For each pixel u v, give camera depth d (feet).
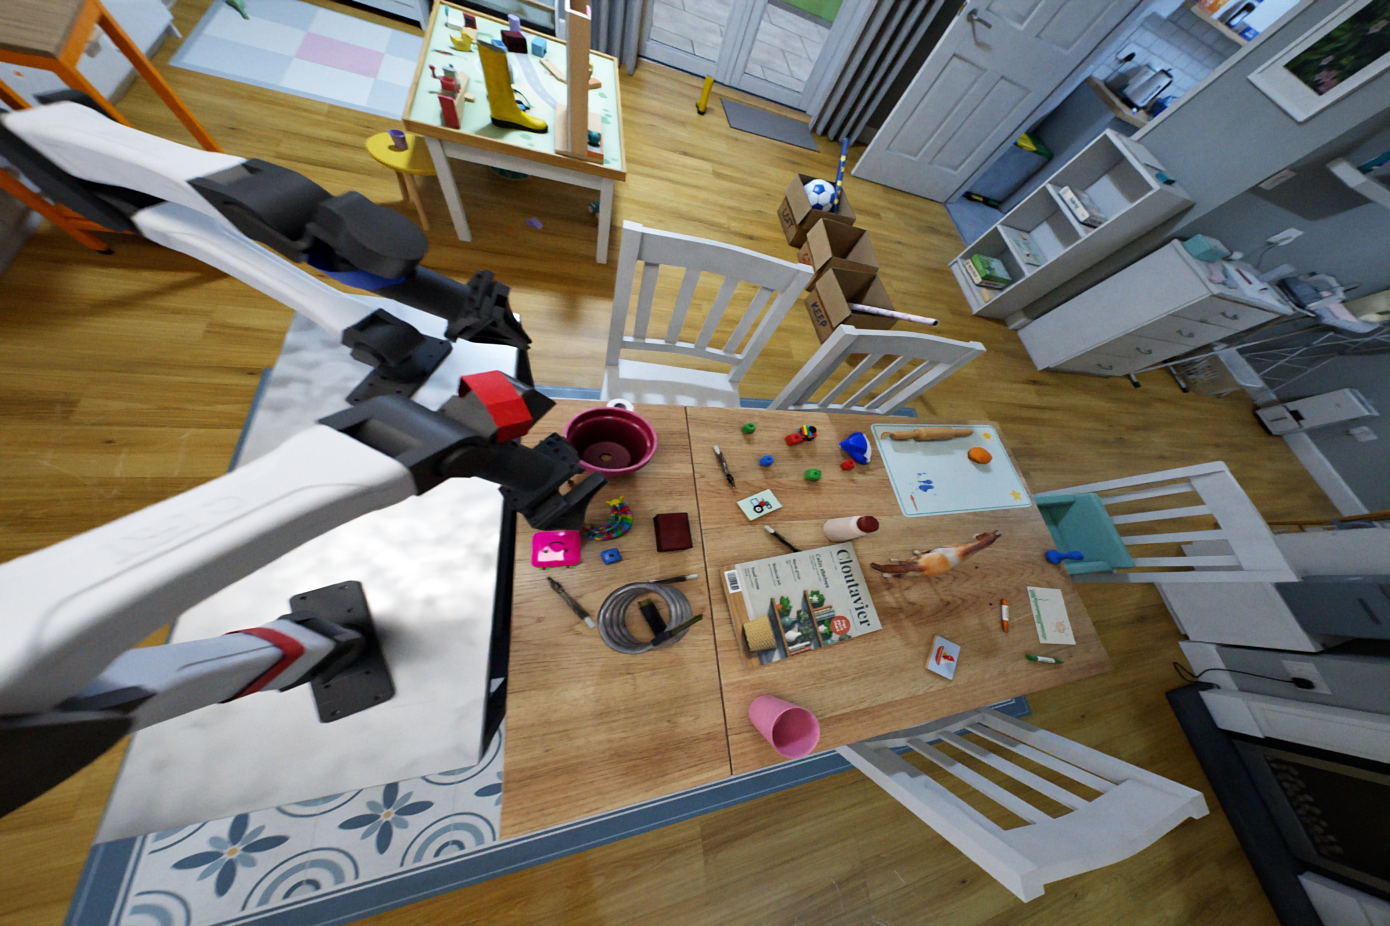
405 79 6.549
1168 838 5.148
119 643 0.609
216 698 0.993
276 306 4.471
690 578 2.217
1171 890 4.871
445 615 1.815
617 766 1.801
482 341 1.753
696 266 2.854
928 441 3.319
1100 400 9.244
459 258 5.473
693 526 2.385
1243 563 3.462
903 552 2.780
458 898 3.076
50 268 3.959
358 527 1.851
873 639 2.441
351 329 1.723
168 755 1.406
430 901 3.027
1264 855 5.302
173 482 3.574
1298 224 6.863
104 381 3.721
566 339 5.465
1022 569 3.059
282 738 1.506
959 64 7.914
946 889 4.127
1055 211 8.328
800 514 2.650
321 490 0.757
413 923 2.958
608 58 5.758
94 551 0.583
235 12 6.025
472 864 3.169
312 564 1.744
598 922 3.255
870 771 2.438
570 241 6.228
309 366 2.072
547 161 4.564
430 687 1.696
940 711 2.382
